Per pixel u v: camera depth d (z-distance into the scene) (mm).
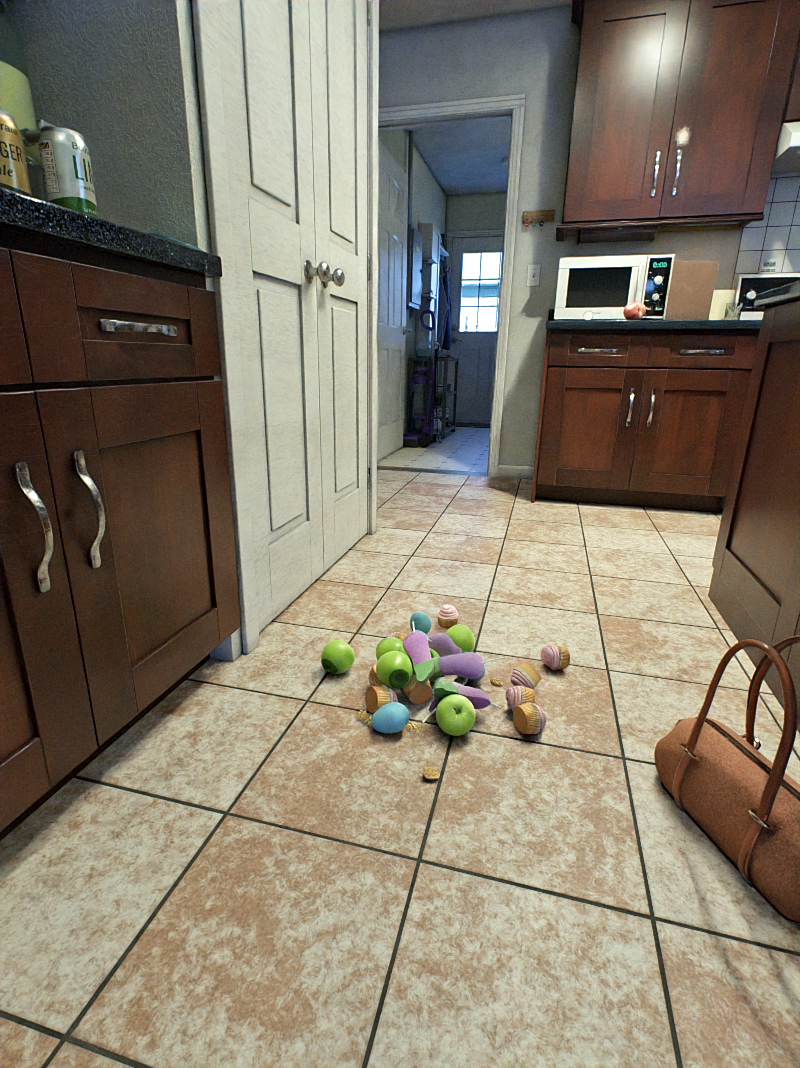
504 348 3349
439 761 1048
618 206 2733
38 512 731
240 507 1304
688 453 2700
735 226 2888
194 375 1066
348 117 1766
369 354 2159
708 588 1875
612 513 2783
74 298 786
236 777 1001
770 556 1367
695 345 2554
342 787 981
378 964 697
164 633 1064
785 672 741
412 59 3057
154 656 1029
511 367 3386
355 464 2170
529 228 3145
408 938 728
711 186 2623
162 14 986
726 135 2555
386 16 2922
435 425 5318
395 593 1794
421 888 797
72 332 788
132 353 904
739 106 2514
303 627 1559
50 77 1071
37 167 870
